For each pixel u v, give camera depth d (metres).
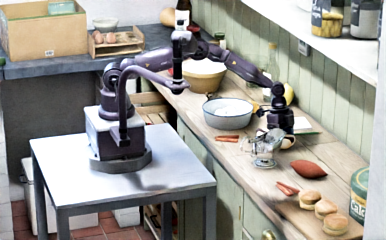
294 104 3.347
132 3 4.333
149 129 3.311
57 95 4.376
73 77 4.370
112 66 2.903
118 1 4.305
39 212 3.283
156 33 4.241
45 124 4.411
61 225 2.758
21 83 4.289
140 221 4.314
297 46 3.270
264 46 3.581
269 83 2.898
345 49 2.486
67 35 3.872
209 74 3.376
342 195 2.628
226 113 3.173
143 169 2.978
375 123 1.586
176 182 2.886
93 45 3.833
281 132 2.853
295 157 2.887
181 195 2.872
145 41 4.115
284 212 2.489
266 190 2.658
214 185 2.901
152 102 3.989
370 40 2.573
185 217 3.531
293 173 2.772
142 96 3.946
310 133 3.069
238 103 3.230
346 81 2.925
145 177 2.920
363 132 2.853
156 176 2.927
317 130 3.106
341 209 2.505
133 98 3.934
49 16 3.809
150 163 3.024
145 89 3.954
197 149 3.242
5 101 4.294
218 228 3.132
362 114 2.845
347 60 2.390
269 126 2.915
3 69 3.729
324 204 2.435
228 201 2.990
